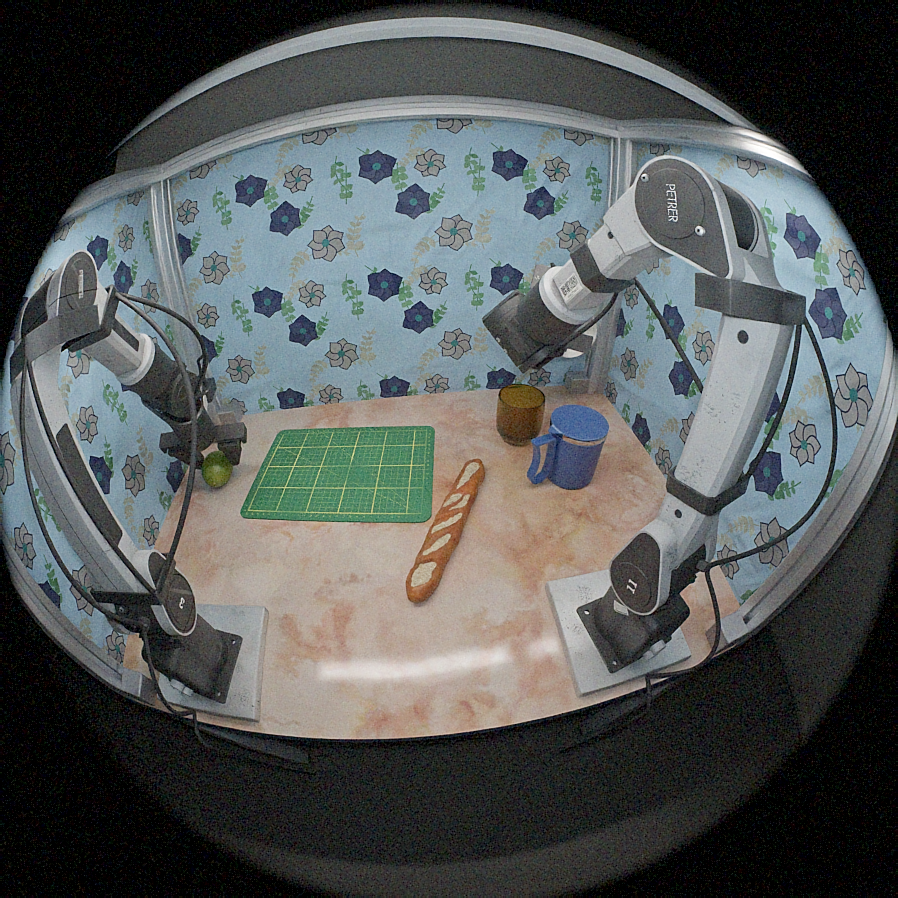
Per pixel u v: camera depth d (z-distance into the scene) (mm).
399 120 424
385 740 317
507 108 402
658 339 552
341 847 547
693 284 433
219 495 562
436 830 623
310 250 552
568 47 149
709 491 217
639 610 287
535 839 581
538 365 443
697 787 588
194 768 643
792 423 300
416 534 510
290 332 644
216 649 323
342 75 378
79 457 179
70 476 151
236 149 378
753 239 155
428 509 540
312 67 346
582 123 412
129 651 330
